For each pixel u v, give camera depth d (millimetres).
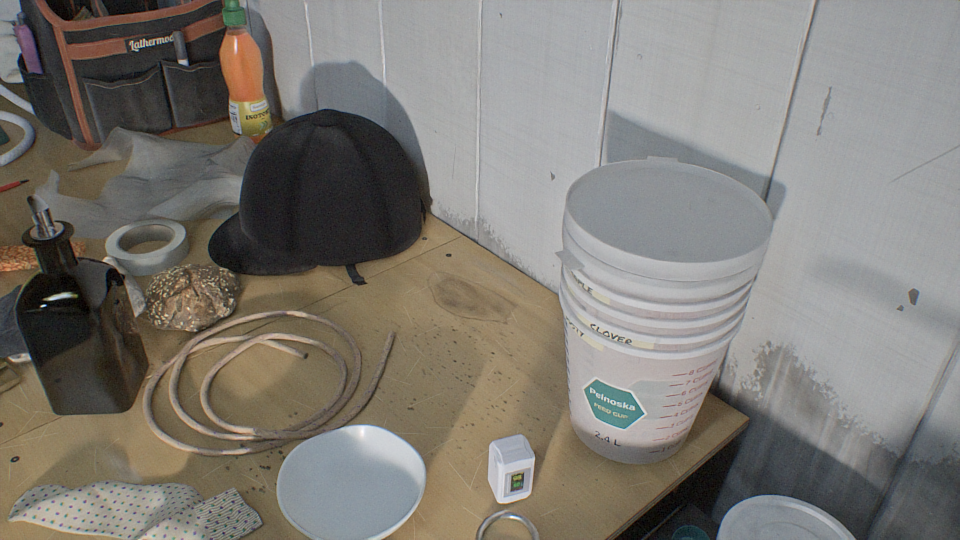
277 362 874
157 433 776
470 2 912
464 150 1029
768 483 834
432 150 1086
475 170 1027
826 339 712
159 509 701
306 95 1312
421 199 1116
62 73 1221
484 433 791
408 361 879
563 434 792
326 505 704
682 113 741
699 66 708
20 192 1178
